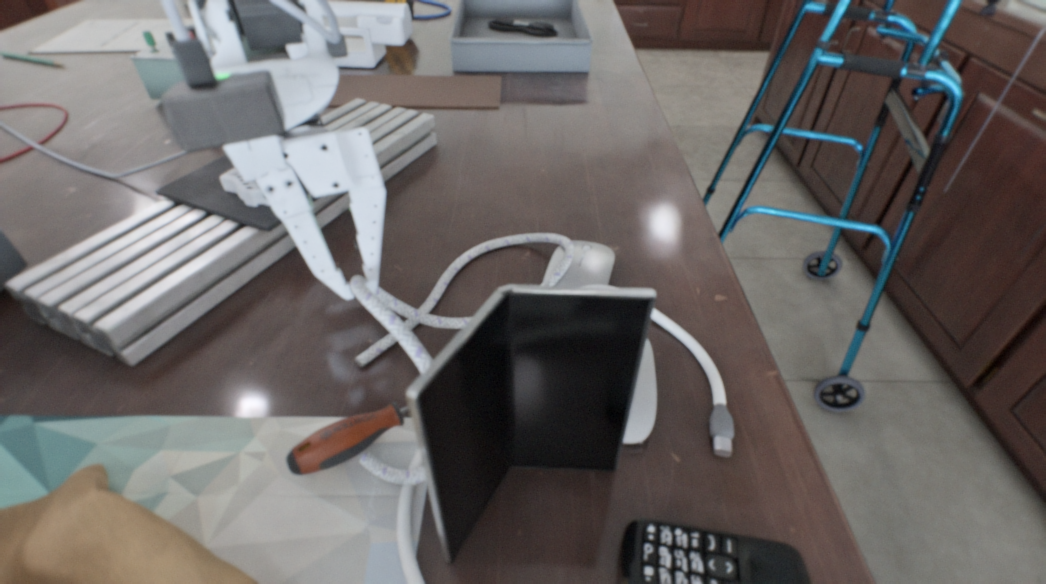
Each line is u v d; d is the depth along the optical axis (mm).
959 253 1488
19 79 853
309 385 405
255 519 327
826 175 2156
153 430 372
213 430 373
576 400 306
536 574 307
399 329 294
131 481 343
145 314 411
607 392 301
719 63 3725
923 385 1580
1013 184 1325
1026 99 1294
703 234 570
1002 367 1352
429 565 309
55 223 556
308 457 335
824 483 355
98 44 982
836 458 1388
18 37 1011
